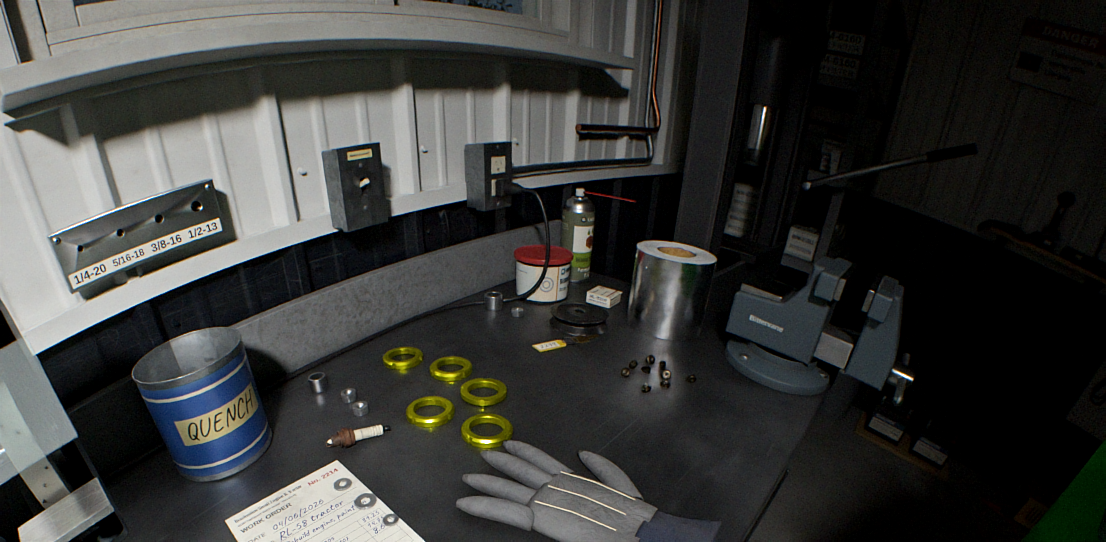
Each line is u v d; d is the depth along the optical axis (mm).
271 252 601
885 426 2005
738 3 482
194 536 470
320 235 620
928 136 1303
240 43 338
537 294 830
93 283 425
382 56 509
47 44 275
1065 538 508
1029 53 823
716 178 707
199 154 456
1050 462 1574
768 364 647
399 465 532
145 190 437
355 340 749
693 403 611
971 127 1154
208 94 416
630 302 760
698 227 788
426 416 595
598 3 666
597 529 425
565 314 754
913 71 1177
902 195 1538
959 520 1678
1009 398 1628
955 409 1871
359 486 509
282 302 658
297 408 624
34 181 343
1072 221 1052
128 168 408
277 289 640
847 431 2115
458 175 745
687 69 990
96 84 314
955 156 721
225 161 482
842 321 2101
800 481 1854
